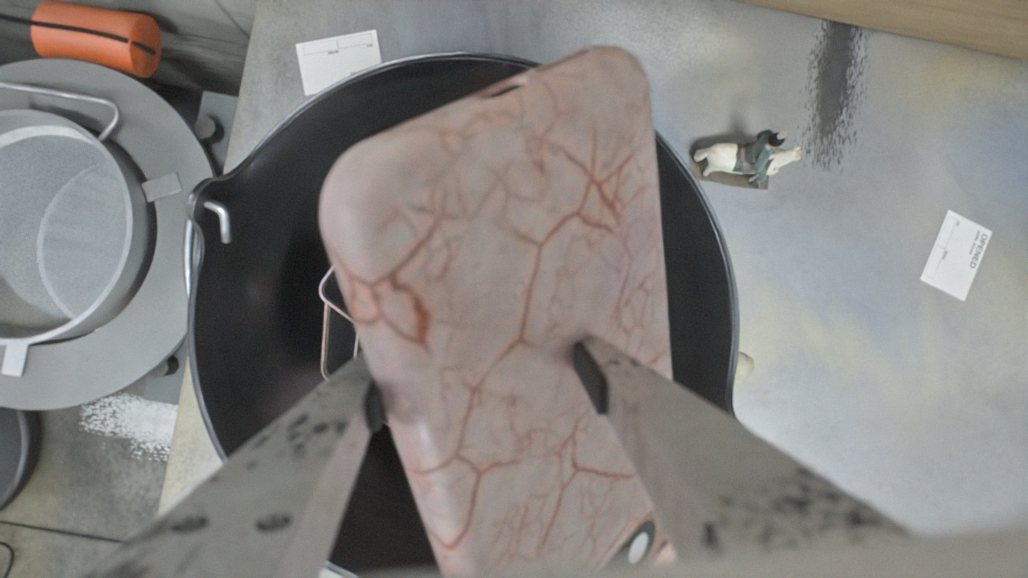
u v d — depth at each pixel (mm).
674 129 652
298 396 507
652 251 162
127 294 921
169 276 930
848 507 70
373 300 108
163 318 927
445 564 144
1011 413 654
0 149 935
